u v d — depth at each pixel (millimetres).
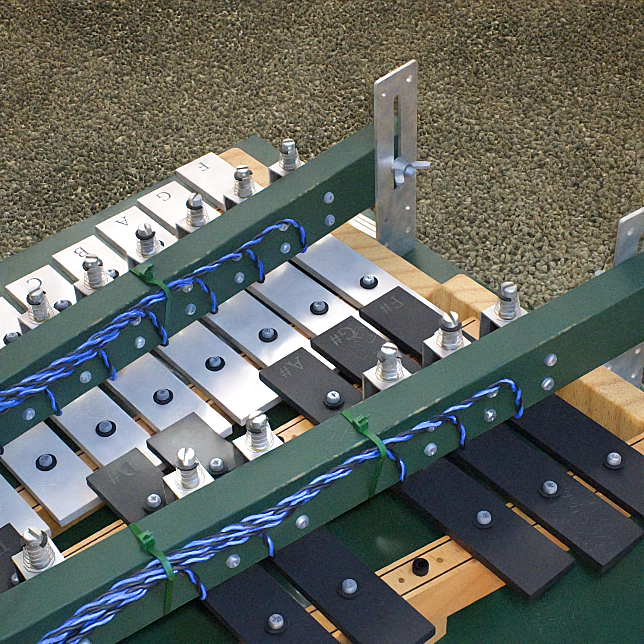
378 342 611
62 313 588
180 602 488
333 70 920
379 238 711
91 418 604
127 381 621
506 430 566
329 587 509
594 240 765
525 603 560
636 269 570
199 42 956
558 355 550
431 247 768
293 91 898
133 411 654
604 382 588
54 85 918
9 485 575
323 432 505
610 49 926
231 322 649
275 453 498
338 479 505
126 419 602
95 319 584
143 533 466
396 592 506
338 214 677
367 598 504
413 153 697
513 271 749
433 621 533
